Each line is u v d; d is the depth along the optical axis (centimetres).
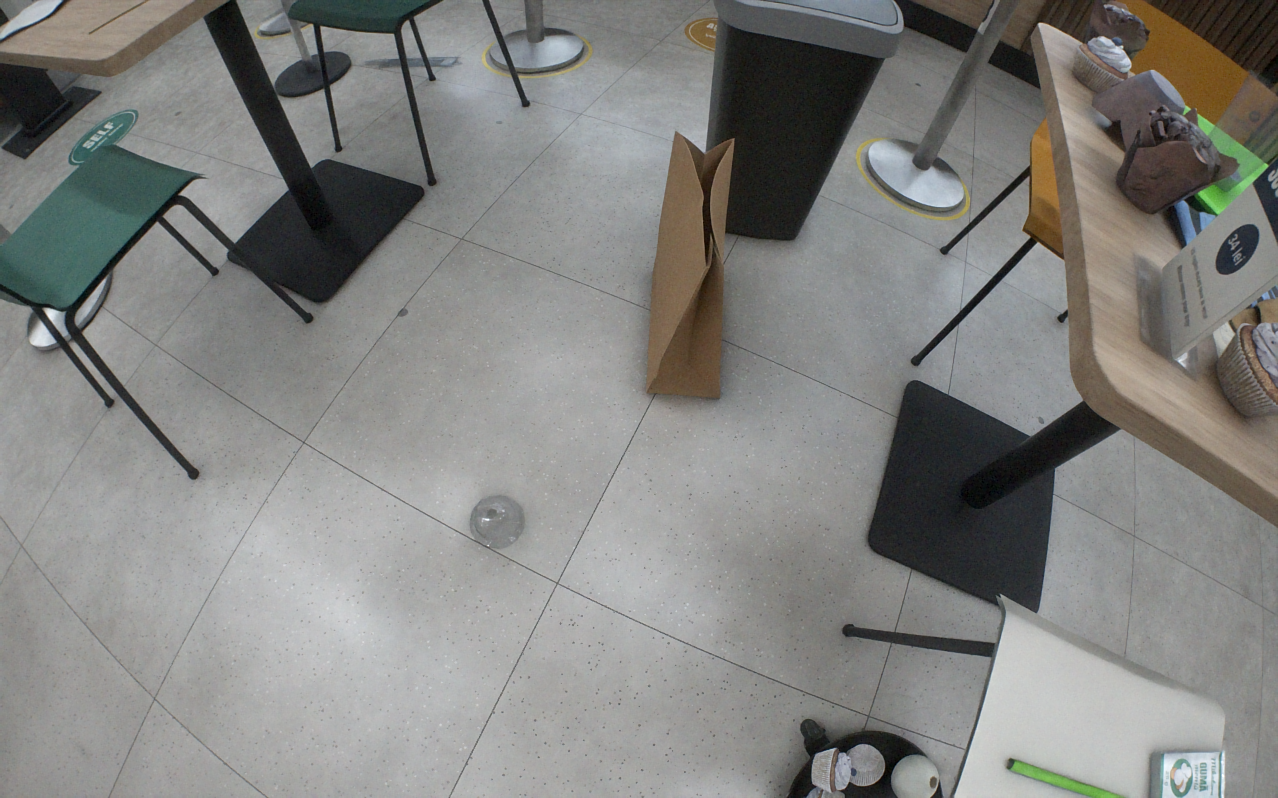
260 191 127.1
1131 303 30.5
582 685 84.4
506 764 77.6
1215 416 27.2
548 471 99.8
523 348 110.5
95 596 78.1
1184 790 39.6
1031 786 41.9
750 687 86.3
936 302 126.8
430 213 125.6
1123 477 110.4
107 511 85.8
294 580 86.1
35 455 87.9
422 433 100.7
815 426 108.4
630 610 90.4
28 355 98.7
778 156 105.2
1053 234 77.6
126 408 96.1
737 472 102.8
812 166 107.0
